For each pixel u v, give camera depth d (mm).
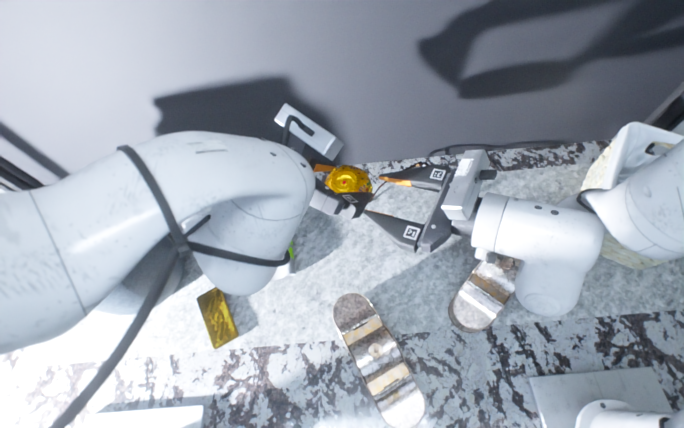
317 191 418
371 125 704
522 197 742
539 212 387
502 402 555
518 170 778
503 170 781
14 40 495
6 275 146
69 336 653
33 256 154
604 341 591
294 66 568
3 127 636
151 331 648
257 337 630
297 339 624
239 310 657
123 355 156
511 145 797
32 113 613
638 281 637
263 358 612
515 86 641
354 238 718
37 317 158
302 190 255
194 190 191
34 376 621
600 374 556
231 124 672
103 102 603
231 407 576
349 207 433
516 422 541
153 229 180
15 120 624
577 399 541
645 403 532
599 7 517
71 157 721
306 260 700
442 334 613
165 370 612
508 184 761
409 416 507
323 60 562
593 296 629
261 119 667
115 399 593
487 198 418
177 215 186
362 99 641
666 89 677
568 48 577
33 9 461
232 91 603
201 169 197
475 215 421
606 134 787
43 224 162
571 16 527
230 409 575
